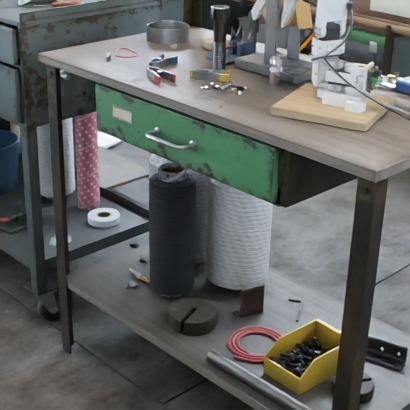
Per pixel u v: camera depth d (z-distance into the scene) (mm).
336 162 1309
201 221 2069
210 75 1675
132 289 2052
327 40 1479
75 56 1832
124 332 2269
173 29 2031
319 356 1731
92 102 2138
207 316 1882
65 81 2057
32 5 2100
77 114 2117
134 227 2389
